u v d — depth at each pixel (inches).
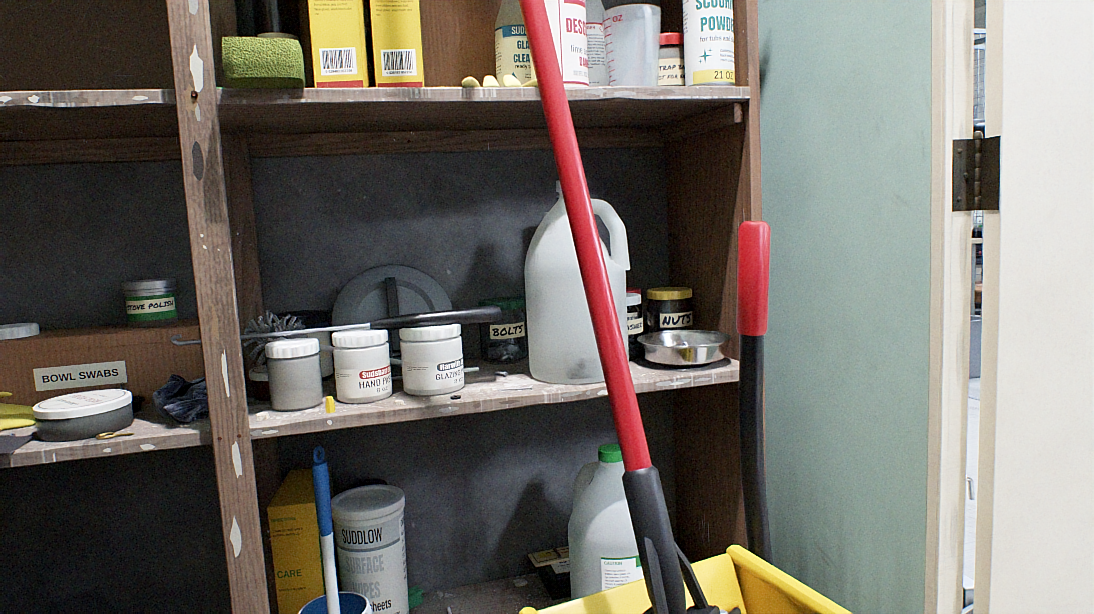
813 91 43.86
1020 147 33.71
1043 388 35.12
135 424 37.23
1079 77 33.40
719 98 41.10
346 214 47.87
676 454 55.64
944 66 34.16
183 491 46.86
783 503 50.74
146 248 44.86
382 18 37.89
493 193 50.34
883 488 40.60
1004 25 33.04
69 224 43.58
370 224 48.34
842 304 42.87
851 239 41.62
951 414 36.52
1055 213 34.12
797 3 44.63
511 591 51.43
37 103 32.21
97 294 44.37
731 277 45.38
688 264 51.08
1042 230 34.20
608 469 45.11
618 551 43.34
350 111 38.42
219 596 48.11
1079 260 34.42
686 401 53.17
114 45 42.05
